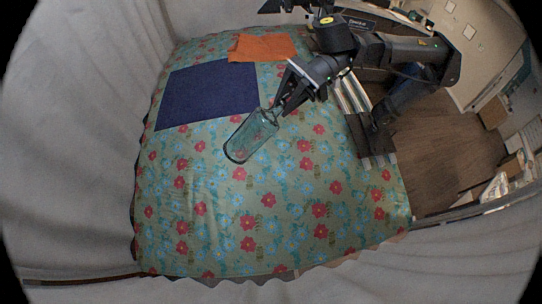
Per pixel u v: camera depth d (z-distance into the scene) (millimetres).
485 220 155
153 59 688
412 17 940
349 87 683
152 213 480
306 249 452
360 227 473
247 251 449
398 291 170
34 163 102
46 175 140
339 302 194
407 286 163
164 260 419
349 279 296
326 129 613
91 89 297
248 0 770
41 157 124
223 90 686
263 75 728
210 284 1076
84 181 277
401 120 1735
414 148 1580
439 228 313
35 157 105
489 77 999
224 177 538
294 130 609
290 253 448
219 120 626
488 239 97
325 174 544
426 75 293
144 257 414
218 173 543
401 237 1204
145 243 435
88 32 206
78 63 210
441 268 144
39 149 116
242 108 643
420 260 205
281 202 509
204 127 614
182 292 298
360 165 557
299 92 312
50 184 151
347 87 683
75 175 242
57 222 144
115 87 430
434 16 1638
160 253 427
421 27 964
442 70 240
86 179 284
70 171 224
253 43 801
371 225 474
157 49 711
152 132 610
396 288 180
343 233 468
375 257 356
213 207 499
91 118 308
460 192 1281
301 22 966
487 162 1518
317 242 460
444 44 185
